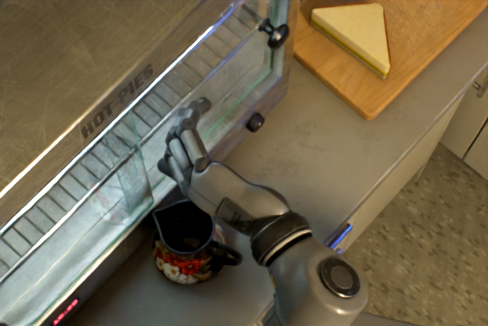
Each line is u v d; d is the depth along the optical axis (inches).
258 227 39.51
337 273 37.94
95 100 36.22
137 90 38.37
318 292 37.25
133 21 37.29
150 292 53.88
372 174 56.30
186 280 52.01
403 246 91.97
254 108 53.59
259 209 39.06
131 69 36.68
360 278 38.76
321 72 57.38
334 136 57.02
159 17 37.36
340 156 56.63
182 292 53.90
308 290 37.36
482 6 58.95
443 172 94.41
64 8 37.41
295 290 37.85
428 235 92.35
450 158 94.89
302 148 56.75
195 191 40.15
